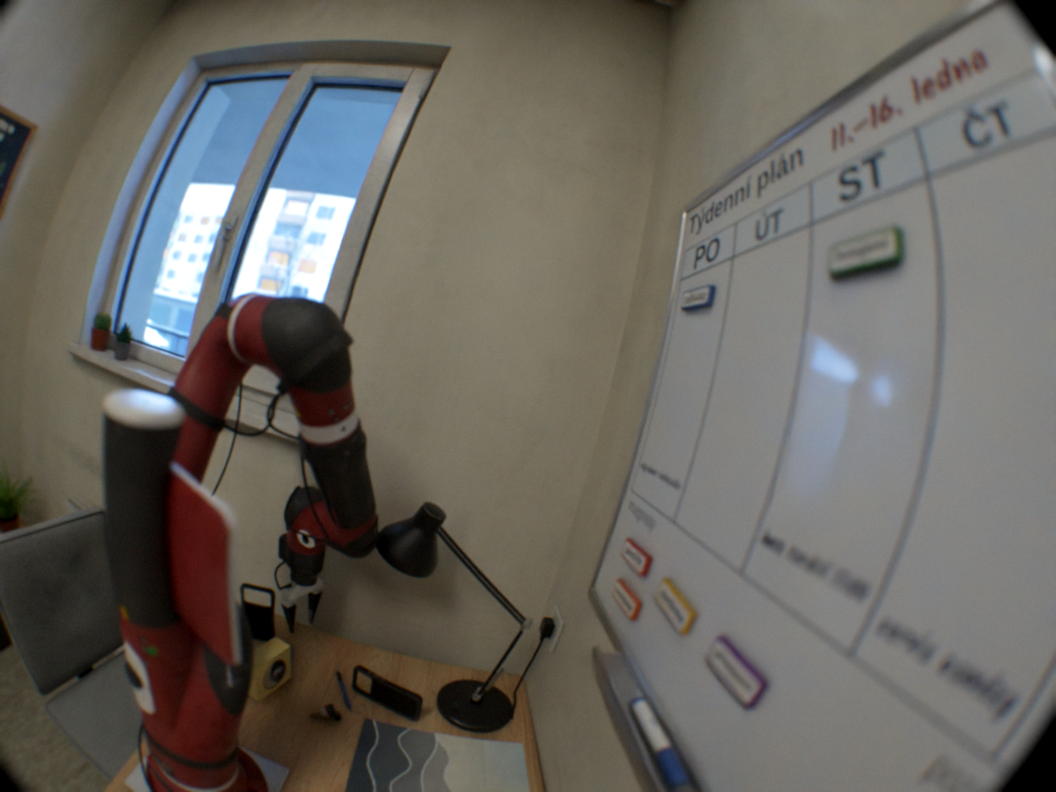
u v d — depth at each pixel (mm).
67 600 428
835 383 261
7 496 555
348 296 937
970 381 128
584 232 889
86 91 582
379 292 860
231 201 904
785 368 332
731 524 356
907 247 186
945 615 101
